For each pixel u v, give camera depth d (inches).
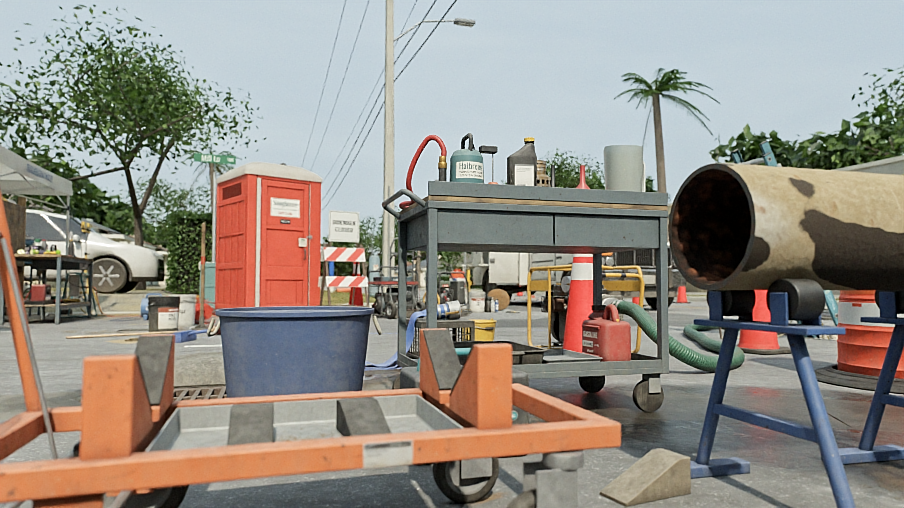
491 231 86.20
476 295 427.28
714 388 60.62
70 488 31.65
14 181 398.82
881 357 118.64
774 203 50.13
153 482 32.75
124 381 33.23
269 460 34.48
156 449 37.77
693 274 57.13
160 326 242.40
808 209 51.00
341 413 45.80
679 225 59.66
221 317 82.67
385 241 645.20
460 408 42.52
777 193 50.67
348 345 82.78
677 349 132.19
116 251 500.80
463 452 37.79
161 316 242.49
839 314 129.31
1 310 293.80
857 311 123.11
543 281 170.99
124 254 502.71
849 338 124.74
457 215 84.82
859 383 117.52
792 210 50.49
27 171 334.24
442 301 366.99
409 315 356.36
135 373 33.97
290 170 352.85
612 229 91.88
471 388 40.31
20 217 338.64
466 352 71.40
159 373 44.05
